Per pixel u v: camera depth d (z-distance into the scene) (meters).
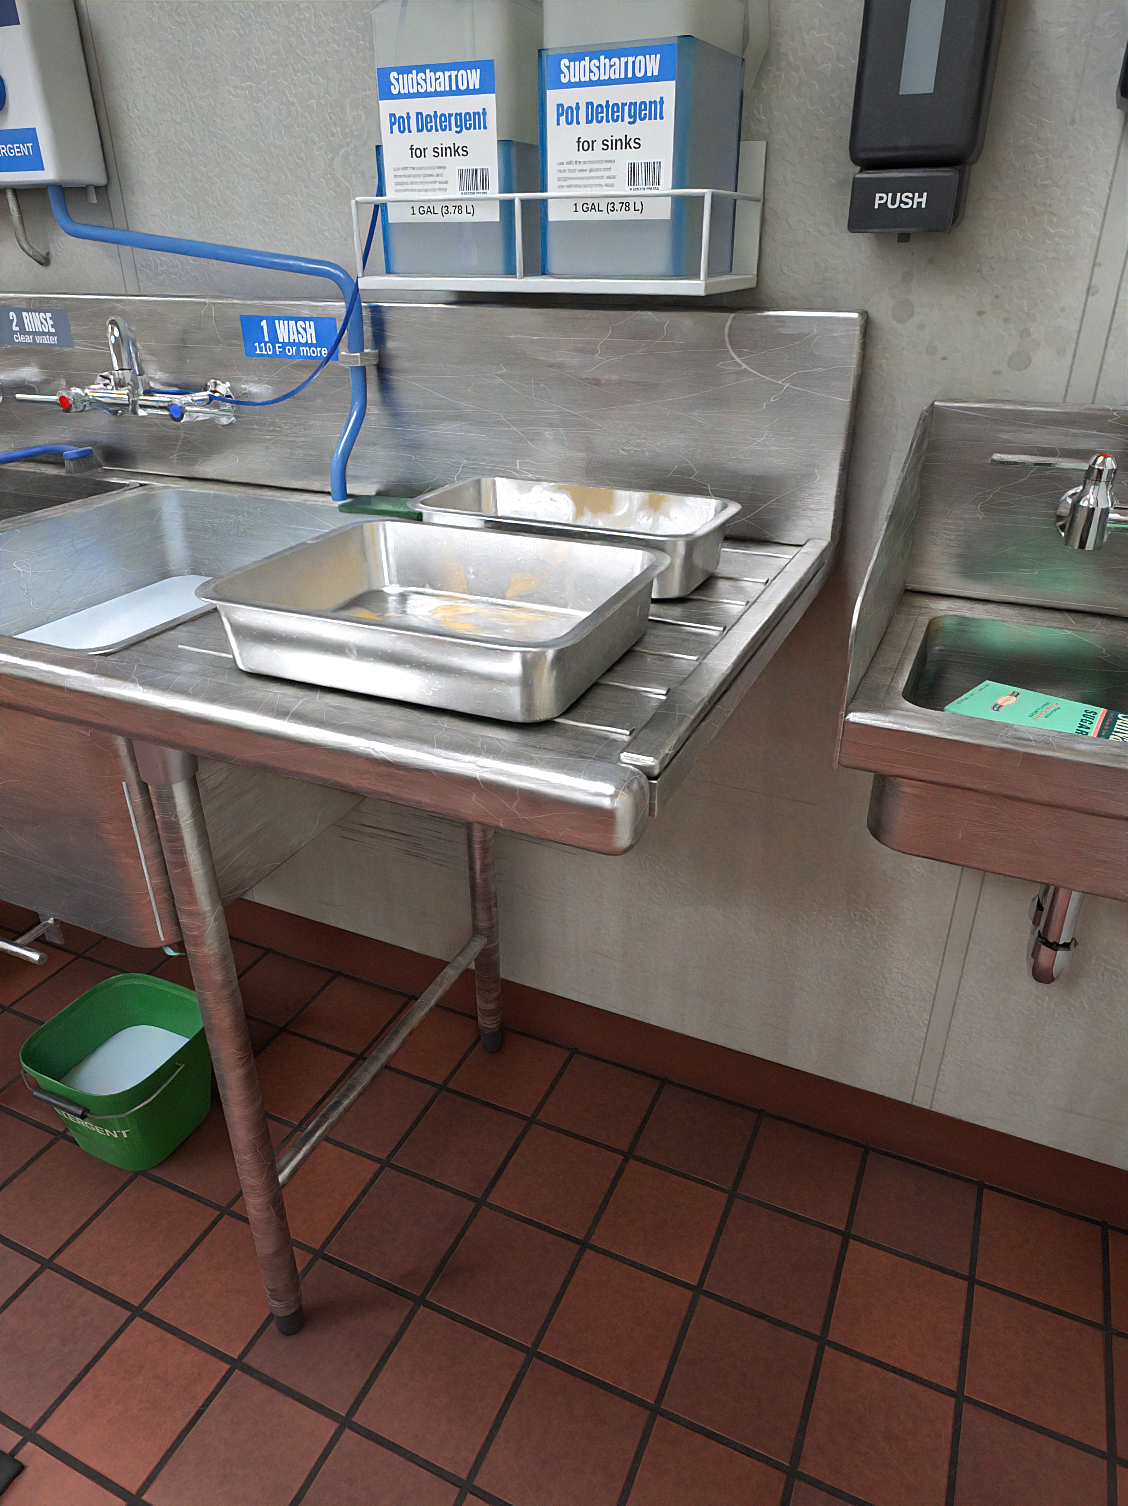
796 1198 1.391
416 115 0.944
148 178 1.289
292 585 0.855
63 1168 1.441
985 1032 1.312
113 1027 1.539
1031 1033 1.284
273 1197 1.104
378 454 1.270
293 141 1.185
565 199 0.923
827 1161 1.447
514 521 0.943
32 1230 1.351
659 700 0.737
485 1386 1.164
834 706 1.205
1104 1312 1.242
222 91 1.196
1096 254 0.909
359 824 1.644
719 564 1.045
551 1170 1.435
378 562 0.954
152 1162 1.434
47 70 1.206
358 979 1.808
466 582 0.932
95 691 0.745
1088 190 0.892
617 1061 1.624
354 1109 1.537
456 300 1.185
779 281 1.029
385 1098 1.556
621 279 0.935
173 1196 1.398
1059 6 0.847
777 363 1.022
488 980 1.561
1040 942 0.980
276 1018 1.718
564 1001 1.616
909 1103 1.415
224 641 0.849
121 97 1.256
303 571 0.867
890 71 0.837
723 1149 1.466
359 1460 1.094
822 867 1.308
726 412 1.065
